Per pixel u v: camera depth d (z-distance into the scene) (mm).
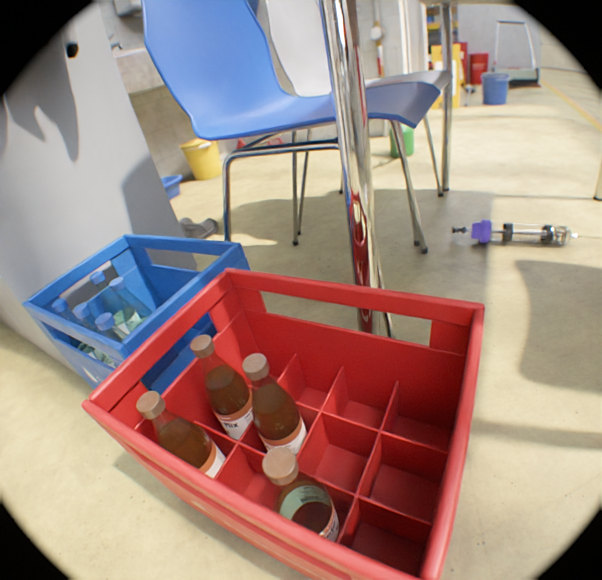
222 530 470
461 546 392
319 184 1705
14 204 592
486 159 1588
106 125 737
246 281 524
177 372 520
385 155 1932
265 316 570
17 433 691
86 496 543
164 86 1891
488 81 2709
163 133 2235
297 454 442
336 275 979
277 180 1916
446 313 379
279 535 222
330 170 1877
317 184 1712
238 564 427
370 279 487
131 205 843
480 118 2419
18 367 909
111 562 442
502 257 893
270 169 2162
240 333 594
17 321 834
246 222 1466
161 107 2174
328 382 609
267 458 287
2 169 554
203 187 2129
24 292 639
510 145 1729
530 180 1291
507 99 3051
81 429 676
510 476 450
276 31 878
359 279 491
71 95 644
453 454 234
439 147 1891
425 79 988
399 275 917
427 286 854
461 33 4391
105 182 766
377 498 463
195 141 2329
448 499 209
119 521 499
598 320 640
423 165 1660
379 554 402
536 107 2571
